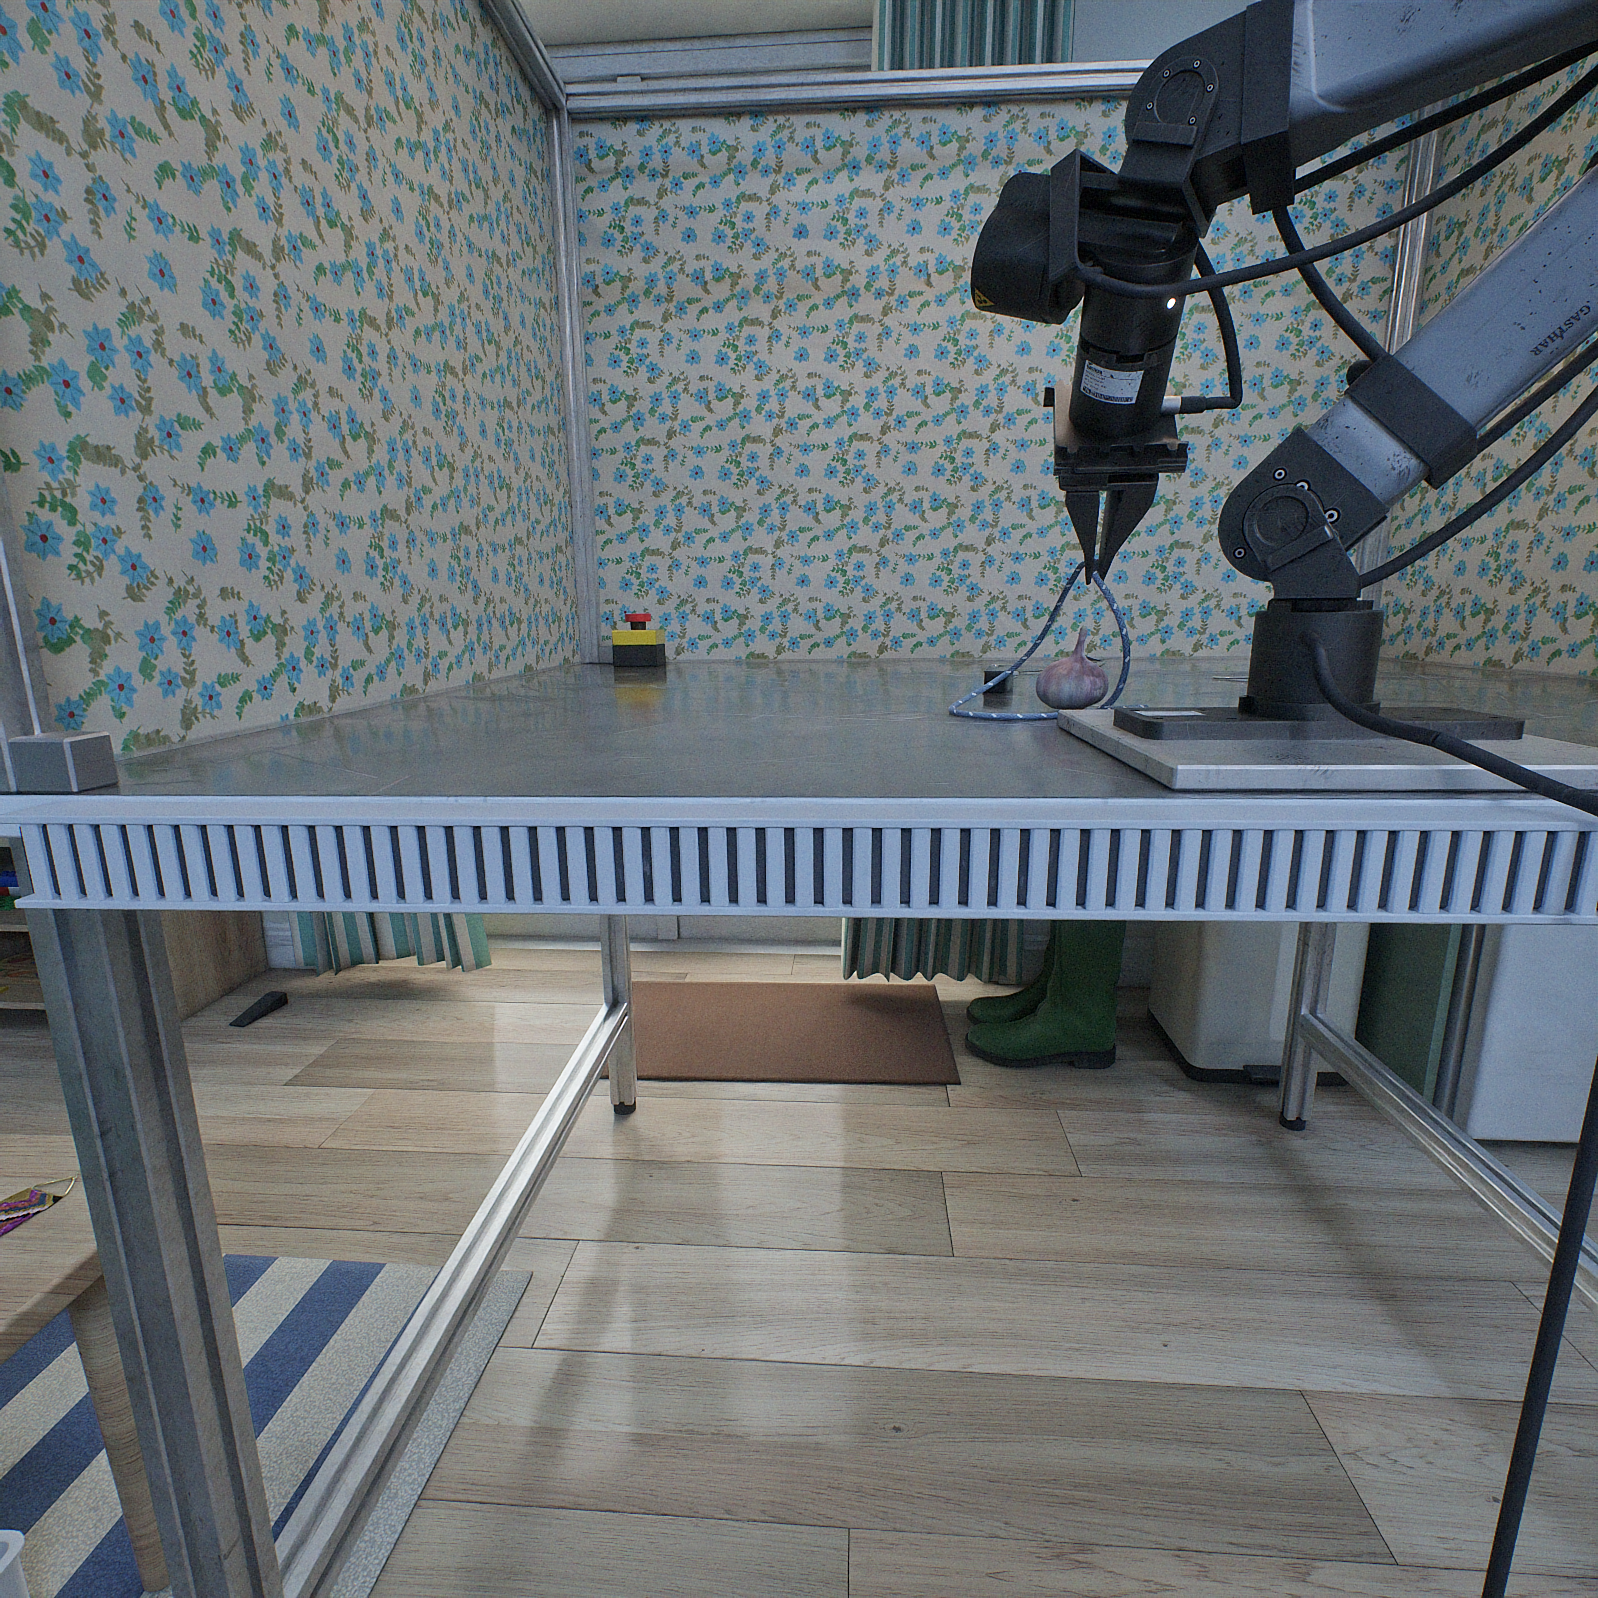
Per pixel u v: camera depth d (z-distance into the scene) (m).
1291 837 0.361
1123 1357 1.060
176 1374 0.507
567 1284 1.183
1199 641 1.388
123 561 0.520
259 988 2.127
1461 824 0.355
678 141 1.273
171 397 0.557
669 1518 0.877
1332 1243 1.245
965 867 0.375
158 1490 0.528
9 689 0.418
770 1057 1.768
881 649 1.418
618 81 1.912
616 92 1.239
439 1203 1.347
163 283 0.550
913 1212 1.317
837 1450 0.946
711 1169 1.423
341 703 0.746
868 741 0.563
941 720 0.663
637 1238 1.268
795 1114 1.575
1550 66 0.429
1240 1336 1.088
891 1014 1.950
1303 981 1.456
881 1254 1.232
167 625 0.554
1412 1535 0.854
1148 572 1.369
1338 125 0.438
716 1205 1.337
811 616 1.413
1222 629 1.382
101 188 0.504
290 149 0.675
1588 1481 0.905
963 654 1.413
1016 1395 1.010
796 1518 0.876
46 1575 0.827
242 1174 1.422
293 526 0.680
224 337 0.604
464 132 0.982
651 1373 1.044
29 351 0.460
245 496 0.625
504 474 1.101
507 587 1.112
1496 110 1.097
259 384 0.640
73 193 0.485
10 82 0.449
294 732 0.632
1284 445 0.454
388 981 2.160
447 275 0.941
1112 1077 1.689
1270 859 0.366
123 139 0.519
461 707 0.786
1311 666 0.468
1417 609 1.245
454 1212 1.327
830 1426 0.974
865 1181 1.390
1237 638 1.383
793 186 1.277
